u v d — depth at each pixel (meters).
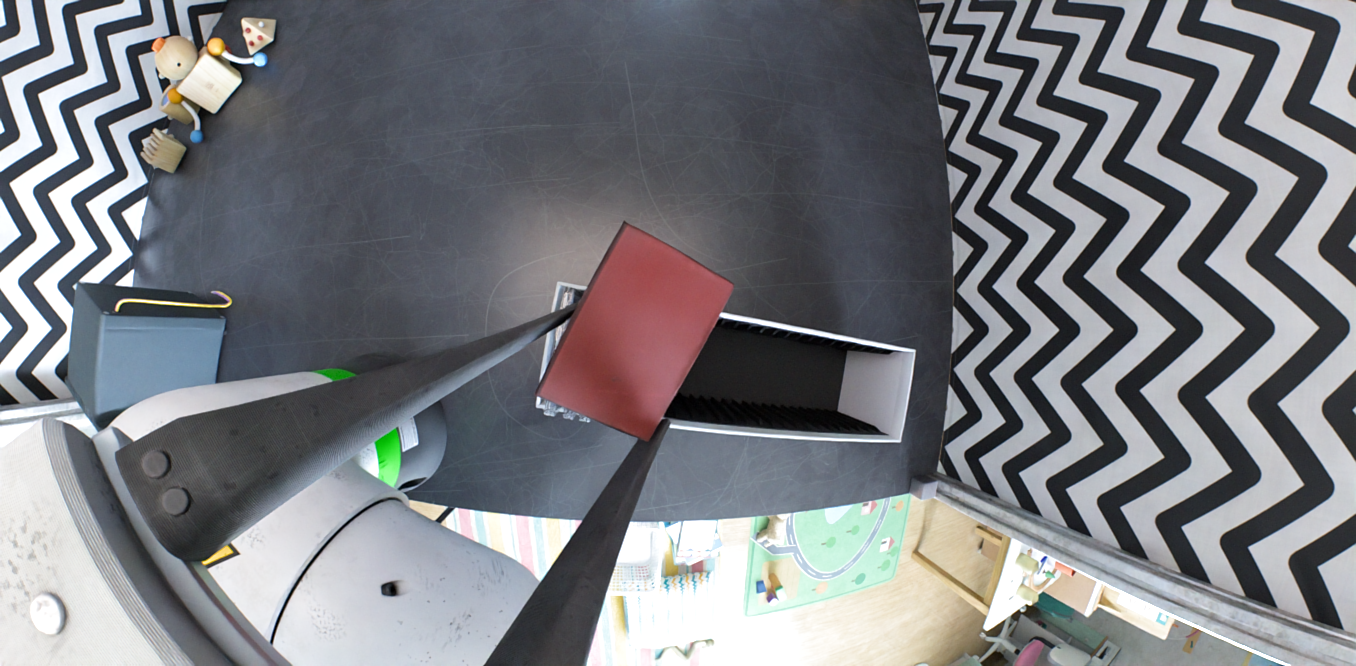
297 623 0.061
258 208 0.226
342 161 0.258
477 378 0.294
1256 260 0.091
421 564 0.114
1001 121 0.345
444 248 0.290
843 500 0.383
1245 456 0.087
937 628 1.571
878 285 0.403
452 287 0.291
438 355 0.072
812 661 1.345
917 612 1.519
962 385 0.406
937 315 0.427
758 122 0.373
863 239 0.400
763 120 0.374
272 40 0.209
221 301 0.208
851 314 0.391
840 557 1.382
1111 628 1.326
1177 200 0.154
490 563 0.141
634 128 0.338
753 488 0.356
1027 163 0.315
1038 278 0.308
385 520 0.122
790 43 0.390
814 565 1.348
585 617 0.063
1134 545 0.157
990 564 1.689
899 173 0.421
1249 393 0.093
